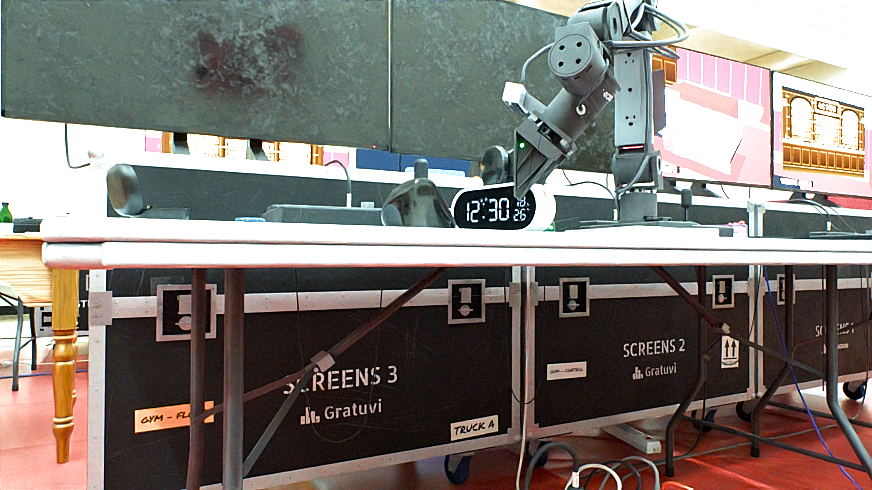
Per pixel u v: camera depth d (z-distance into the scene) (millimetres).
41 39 1383
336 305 1496
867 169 3175
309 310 1464
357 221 910
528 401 1788
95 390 1238
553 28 2129
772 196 12587
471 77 1956
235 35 1593
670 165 2423
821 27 10982
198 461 1090
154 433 1293
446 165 5223
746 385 2304
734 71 2628
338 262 638
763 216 2365
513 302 1763
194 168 1336
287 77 1659
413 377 1602
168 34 1514
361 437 1528
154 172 1297
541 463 1927
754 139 2694
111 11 1453
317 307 1472
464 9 1945
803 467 1971
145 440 1285
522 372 1804
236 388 759
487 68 1988
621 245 844
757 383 2340
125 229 537
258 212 1405
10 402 2785
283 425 1430
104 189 1249
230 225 582
